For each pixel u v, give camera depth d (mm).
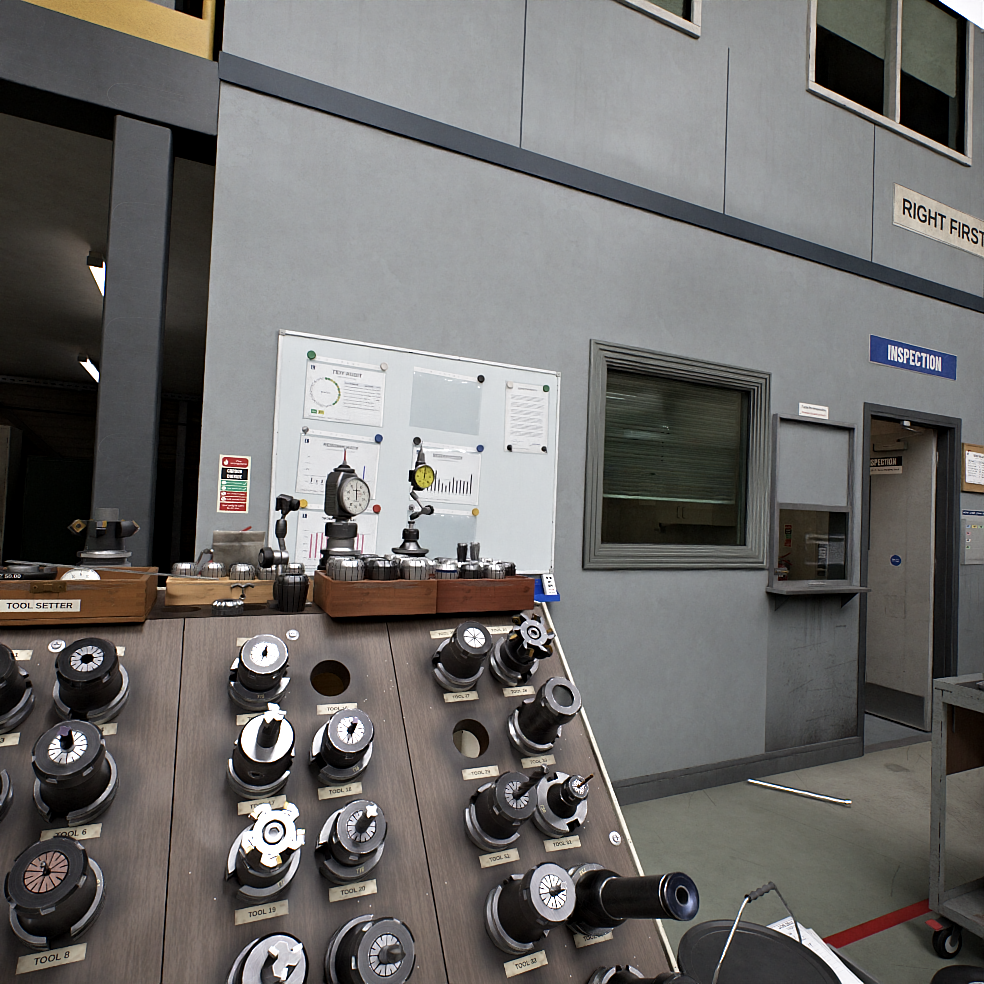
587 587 2838
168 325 4659
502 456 2647
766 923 2087
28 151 2359
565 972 607
